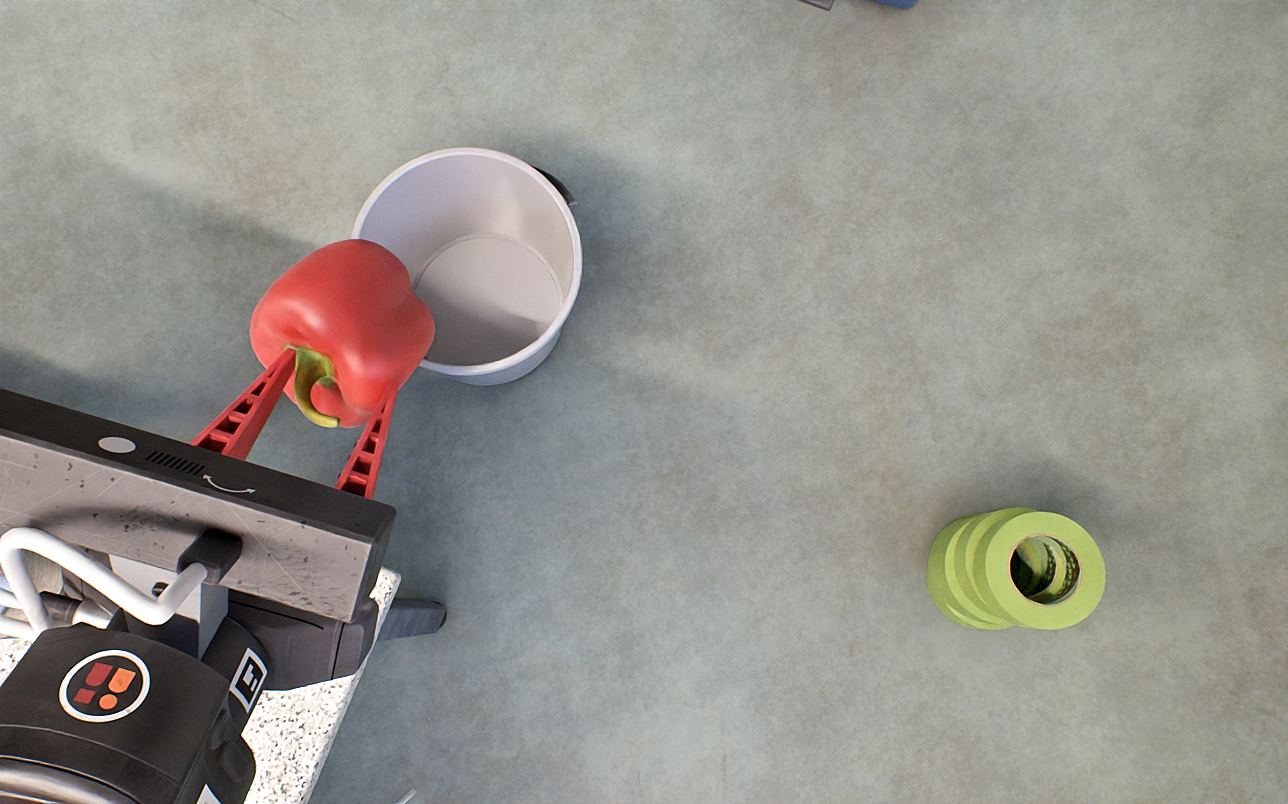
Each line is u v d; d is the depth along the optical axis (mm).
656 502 1632
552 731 1579
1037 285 1688
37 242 1686
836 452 1646
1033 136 1725
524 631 1601
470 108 1726
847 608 1610
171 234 1690
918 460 1645
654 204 1704
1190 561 1625
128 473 356
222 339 1665
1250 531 1633
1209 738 1588
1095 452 1649
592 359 1665
